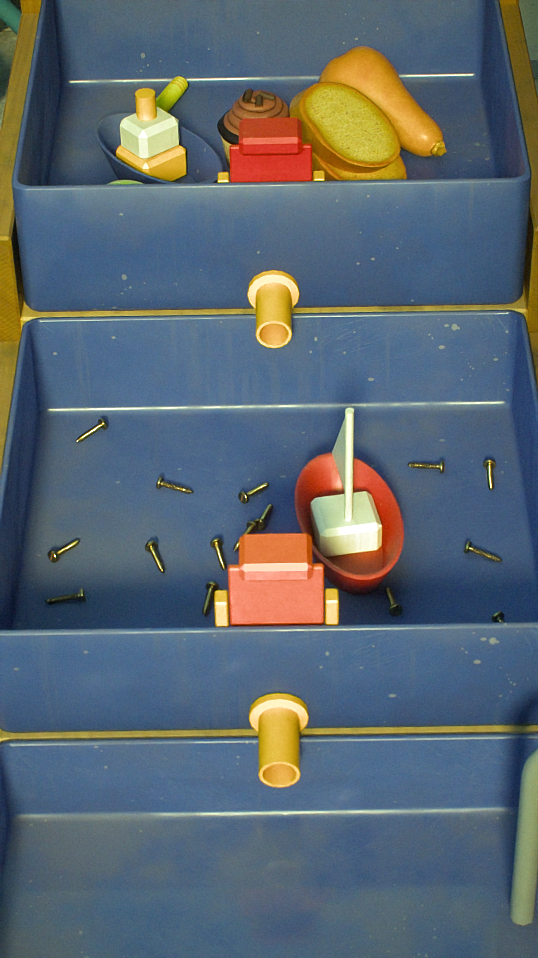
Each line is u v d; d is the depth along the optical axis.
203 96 1.796
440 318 1.558
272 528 1.505
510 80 1.600
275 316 1.511
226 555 1.484
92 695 1.339
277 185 1.494
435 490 1.534
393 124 1.700
